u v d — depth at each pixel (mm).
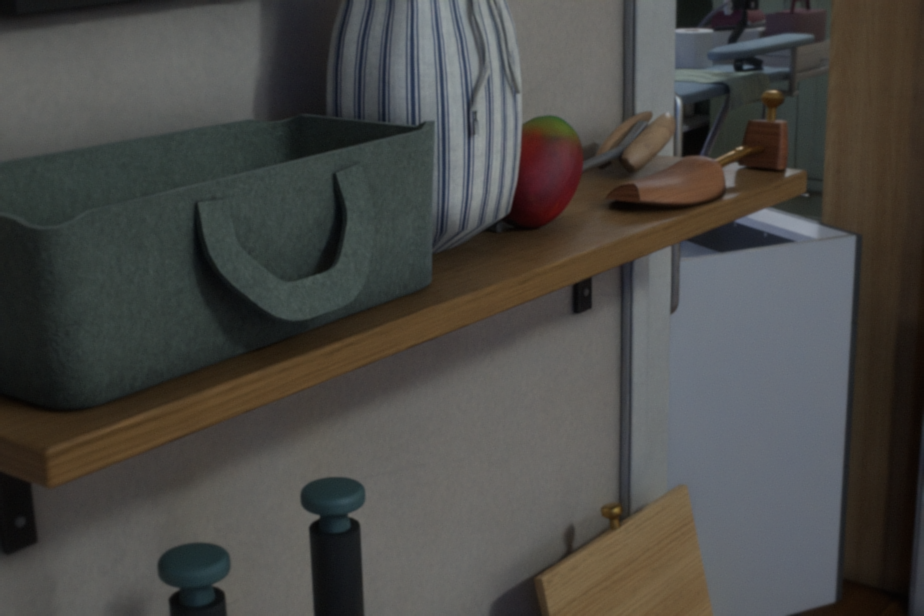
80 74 908
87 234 700
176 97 973
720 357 2403
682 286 2334
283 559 1132
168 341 759
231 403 772
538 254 1025
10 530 909
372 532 1216
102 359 724
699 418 2416
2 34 858
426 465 1262
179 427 744
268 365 794
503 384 1337
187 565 778
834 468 2578
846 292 2489
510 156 1020
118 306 725
